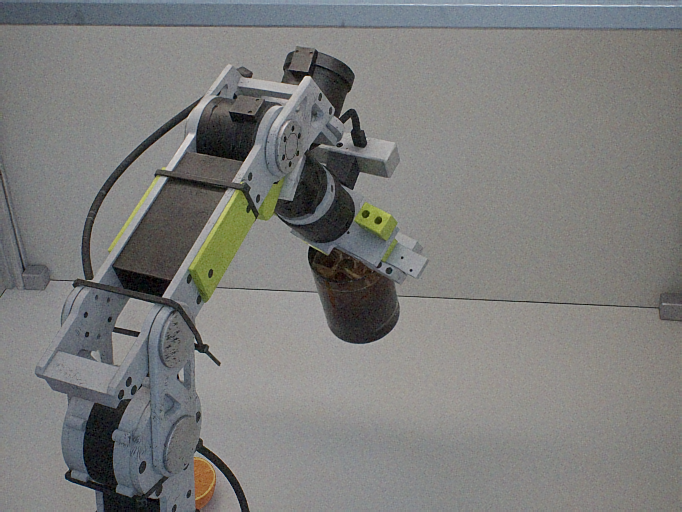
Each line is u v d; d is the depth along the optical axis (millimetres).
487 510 1206
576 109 1362
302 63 920
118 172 933
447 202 1461
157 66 1417
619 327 1469
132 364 712
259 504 1231
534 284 1511
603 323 1478
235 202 787
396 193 1466
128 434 739
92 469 764
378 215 974
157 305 733
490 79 1358
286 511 1220
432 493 1232
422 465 1269
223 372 1431
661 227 1434
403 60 1361
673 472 1240
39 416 1376
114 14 417
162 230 783
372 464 1275
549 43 1321
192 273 756
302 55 922
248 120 821
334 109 907
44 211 1568
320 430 1328
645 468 1248
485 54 1341
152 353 723
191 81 1421
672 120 1351
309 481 1257
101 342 776
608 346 1436
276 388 1398
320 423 1339
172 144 1476
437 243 1498
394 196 1469
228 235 786
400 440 1306
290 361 1443
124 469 746
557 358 1421
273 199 886
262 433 1329
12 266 1593
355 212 1006
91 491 1261
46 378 722
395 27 403
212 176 809
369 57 1366
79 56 1426
